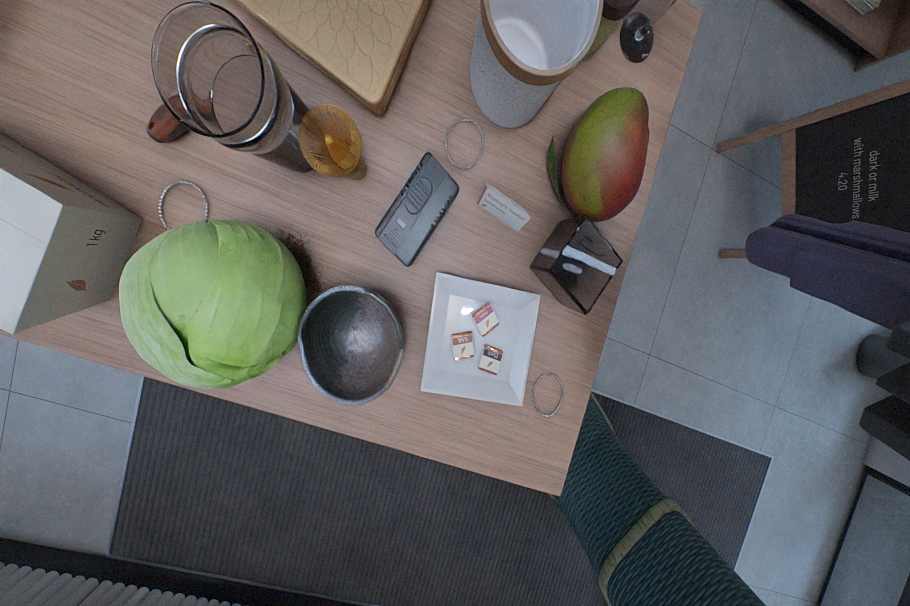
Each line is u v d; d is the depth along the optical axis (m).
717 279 1.392
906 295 0.113
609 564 0.669
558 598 1.441
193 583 1.149
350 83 0.323
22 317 0.267
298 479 1.198
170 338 0.236
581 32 0.292
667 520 0.654
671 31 0.416
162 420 1.102
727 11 1.266
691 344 1.407
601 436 0.893
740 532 1.568
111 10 0.321
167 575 1.141
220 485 1.156
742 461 1.523
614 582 0.648
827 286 0.139
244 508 1.178
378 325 0.379
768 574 1.629
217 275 0.248
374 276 0.390
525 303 0.413
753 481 1.547
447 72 0.378
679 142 1.294
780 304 1.459
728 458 1.507
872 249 0.133
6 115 0.317
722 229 1.369
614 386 1.369
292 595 1.233
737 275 1.406
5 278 0.260
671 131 1.284
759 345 1.466
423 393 0.415
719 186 1.345
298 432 1.179
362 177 0.374
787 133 1.097
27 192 0.256
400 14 0.324
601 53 0.404
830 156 1.010
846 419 1.599
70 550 1.101
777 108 1.348
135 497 1.115
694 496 1.500
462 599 1.364
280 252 0.301
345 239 0.380
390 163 0.379
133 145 0.337
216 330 0.247
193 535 1.160
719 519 1.539
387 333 0.377
